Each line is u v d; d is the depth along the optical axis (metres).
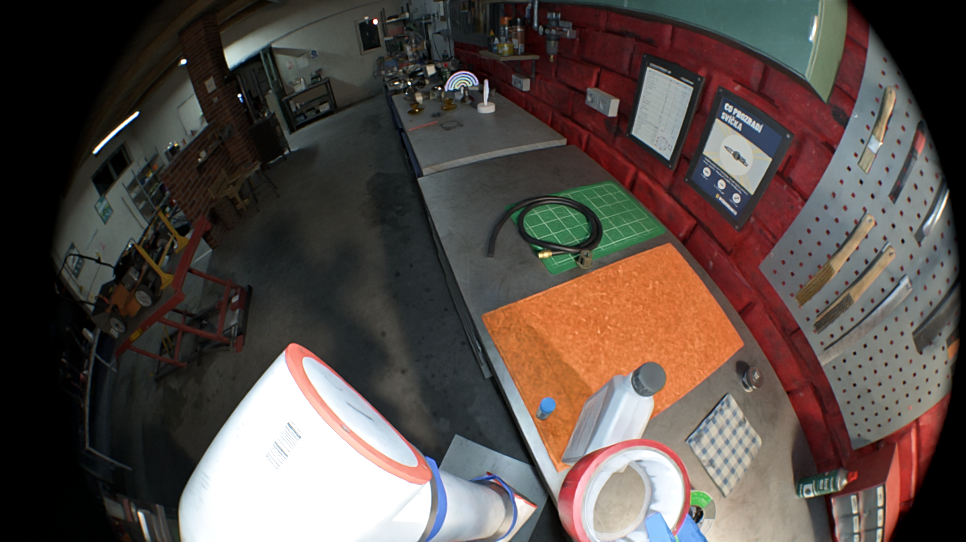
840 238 0.276
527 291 0.693
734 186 0.534
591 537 0.152
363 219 2.220
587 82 0.875
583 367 0.580
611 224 0.823
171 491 0.705
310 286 1.835
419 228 2.120
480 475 1.188
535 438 0.505
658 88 0.604
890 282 0.154
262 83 4.946
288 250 2.067
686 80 0.503
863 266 0.227
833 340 0.333
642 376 0.302
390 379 1.470
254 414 0.091
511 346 0.610
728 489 0.388
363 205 2.331
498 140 1.140
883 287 0.176
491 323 0.642
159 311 0.851
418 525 0.142
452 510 0.208
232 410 1.263
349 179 2.622
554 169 0.998
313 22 2.624
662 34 0.478
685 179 0.676
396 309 1.720
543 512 1.089
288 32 2.522
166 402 1.150
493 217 0.843
